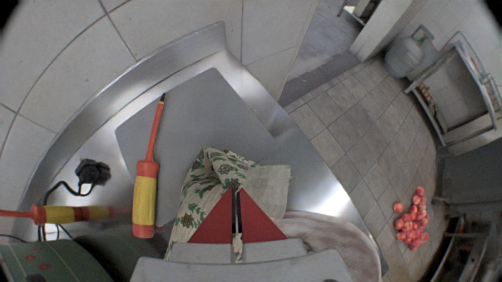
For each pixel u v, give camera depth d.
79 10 0.060
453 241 0.577
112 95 0.186
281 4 0.238
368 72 1.097
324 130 0.905
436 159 0.951
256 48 0.336
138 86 0.212
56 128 0.139
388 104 1.028
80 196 0.177
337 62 1.075
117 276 0.152
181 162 0.207
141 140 0.210
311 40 1.120
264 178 0.119
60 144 0.153
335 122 0.928
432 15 0.470
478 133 0.439
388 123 0.977
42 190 0.151
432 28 0.568
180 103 0.229
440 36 0.540
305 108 0.933
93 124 0.194
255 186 0.114
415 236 0.667
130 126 0.214
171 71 0.236
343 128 0.922
